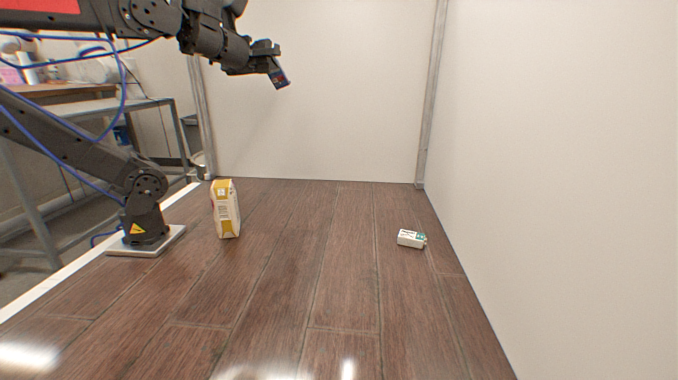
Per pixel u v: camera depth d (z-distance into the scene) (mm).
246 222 583
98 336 335
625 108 183
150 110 3084
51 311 369
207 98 747
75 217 2185
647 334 164
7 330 342
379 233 546
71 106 1746
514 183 311
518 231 299
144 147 3266
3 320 360
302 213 620
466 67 473
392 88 693
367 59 673
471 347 323
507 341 312
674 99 155
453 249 498
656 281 160
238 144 790
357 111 723
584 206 213
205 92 742
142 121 3144
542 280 258
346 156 773
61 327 346
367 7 632
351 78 693
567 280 227
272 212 624
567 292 227
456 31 533
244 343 327
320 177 805
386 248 500
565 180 234
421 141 717
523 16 307
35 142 343
